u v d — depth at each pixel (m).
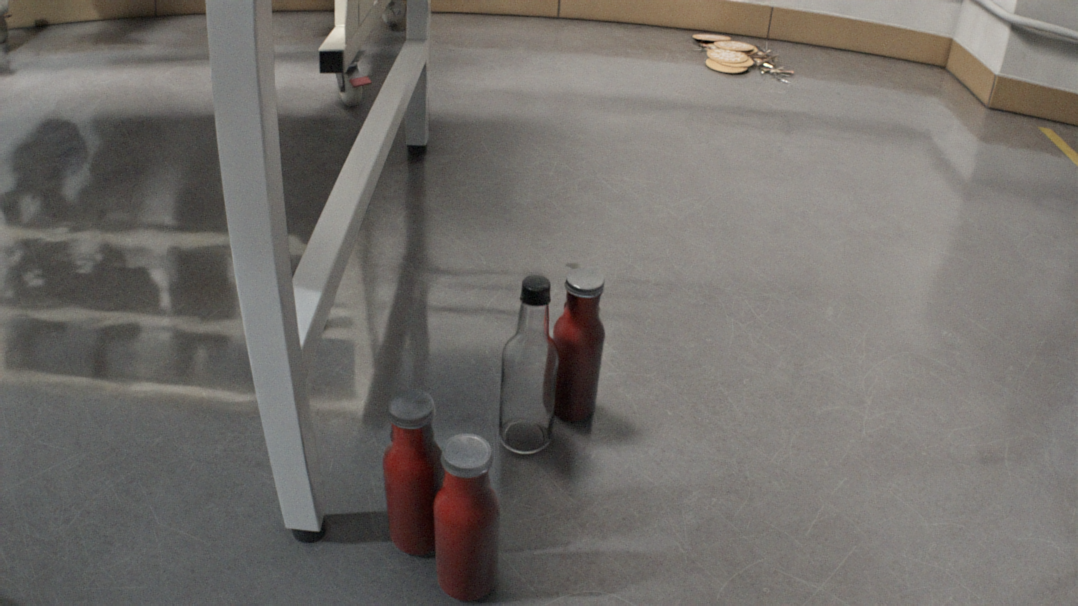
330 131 1.536
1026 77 1.944
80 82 1.739
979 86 2.036
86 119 1.564
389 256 1.205
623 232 1.302
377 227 1.267
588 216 1.334
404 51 1.289
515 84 1.775
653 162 1.510
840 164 1.581
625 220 1.332
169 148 1.458
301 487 0.737
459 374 1.010
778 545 0.823
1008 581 0.777
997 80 1.947
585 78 1.833
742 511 0.860
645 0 2.162
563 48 1.993
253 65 0.508
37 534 0.739
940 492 0.888
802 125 1.724
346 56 1.510
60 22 2.135
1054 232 1.450
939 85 2.094
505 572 0.781
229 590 0.727
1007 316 1.194
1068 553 0.805
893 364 1.079
